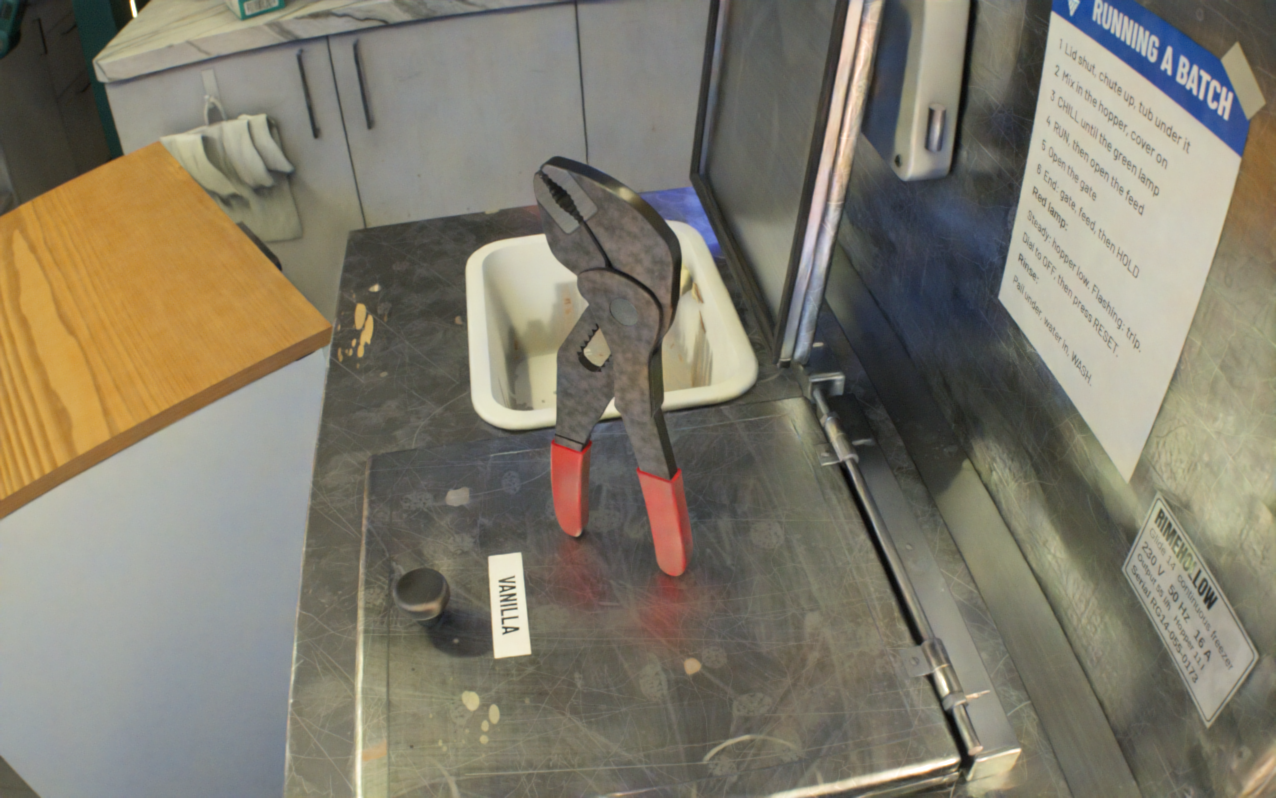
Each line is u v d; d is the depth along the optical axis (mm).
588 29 1646
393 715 488
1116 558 481
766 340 693
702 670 504
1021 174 532
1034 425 564
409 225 946
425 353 781
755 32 706
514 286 914
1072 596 534
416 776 460
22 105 2359
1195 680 406
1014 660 535
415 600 515
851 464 612
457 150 1761
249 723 1208
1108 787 462
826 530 576
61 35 2611
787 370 742
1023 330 561
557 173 415
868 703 482
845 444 623
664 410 710
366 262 896
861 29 525
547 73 1690
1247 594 363
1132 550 463
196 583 1040
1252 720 355
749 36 724
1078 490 517
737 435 644
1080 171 466
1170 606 428
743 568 557
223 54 1531
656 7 1637
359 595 555
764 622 526
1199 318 385
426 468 633
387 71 1635
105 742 1046
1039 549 573
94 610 955
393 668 512
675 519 520
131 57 1491
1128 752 472
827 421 643
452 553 575
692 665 507
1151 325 424
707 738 472
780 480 610
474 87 1685
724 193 827
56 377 965
